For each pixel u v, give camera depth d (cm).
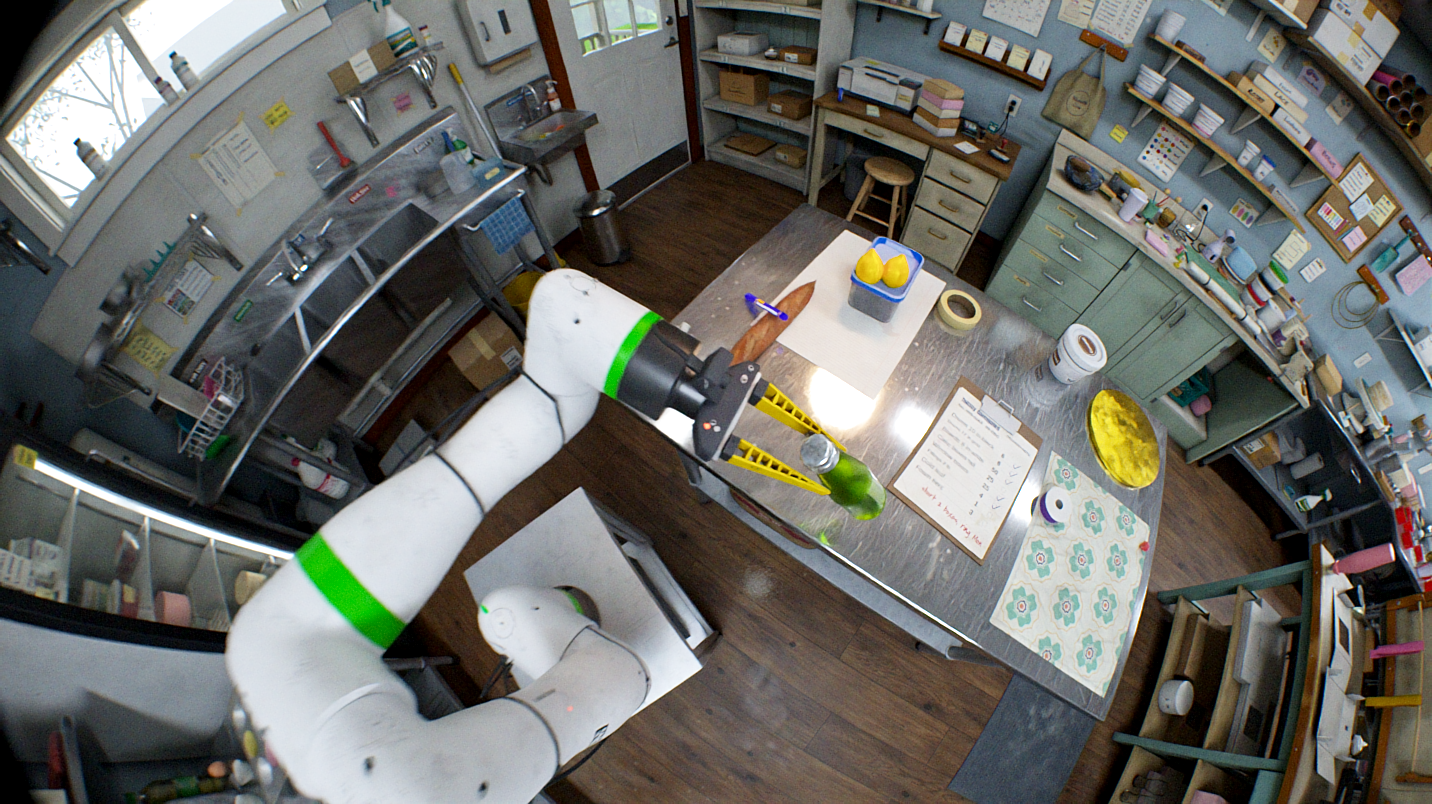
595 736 35.7
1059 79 121.0
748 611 137.8
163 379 51.5
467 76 112.0
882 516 64.2
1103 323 149.8
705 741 116.0
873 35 161.5
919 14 126.4
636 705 47.3
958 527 62.4
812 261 90.6
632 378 38.3
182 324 57.7
